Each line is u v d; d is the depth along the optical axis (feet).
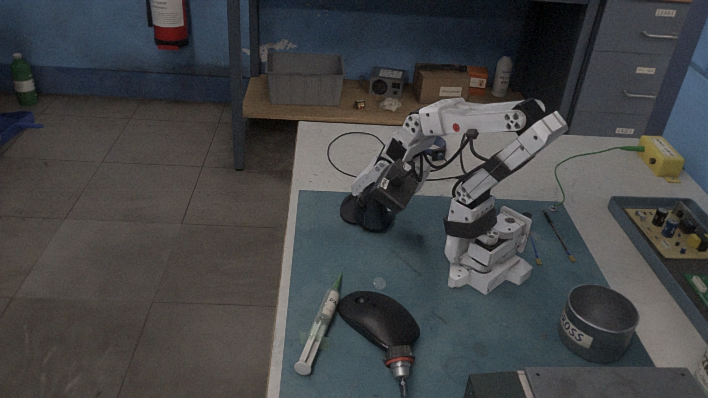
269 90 8.532
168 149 8.498
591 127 7.822
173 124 9.145
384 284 2.497
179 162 8.221
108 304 5.881
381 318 2.212
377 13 9.198
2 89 9.720
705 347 2.327
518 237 2.506
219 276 6.333
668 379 1.875
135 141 8.626
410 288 2.487
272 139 8.960
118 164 8.070
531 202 3.110
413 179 2.387
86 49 9.397
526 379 1.879
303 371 2.061
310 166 3.278
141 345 5.477
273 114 8.389
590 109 7.683
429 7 9.167
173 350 5.453
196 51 9.454
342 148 3.474
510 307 2.432
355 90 9.290
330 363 2.125
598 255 2.777
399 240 2.759
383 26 9.308
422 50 9.528
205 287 6.177
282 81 8.454
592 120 7.768
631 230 2.878
